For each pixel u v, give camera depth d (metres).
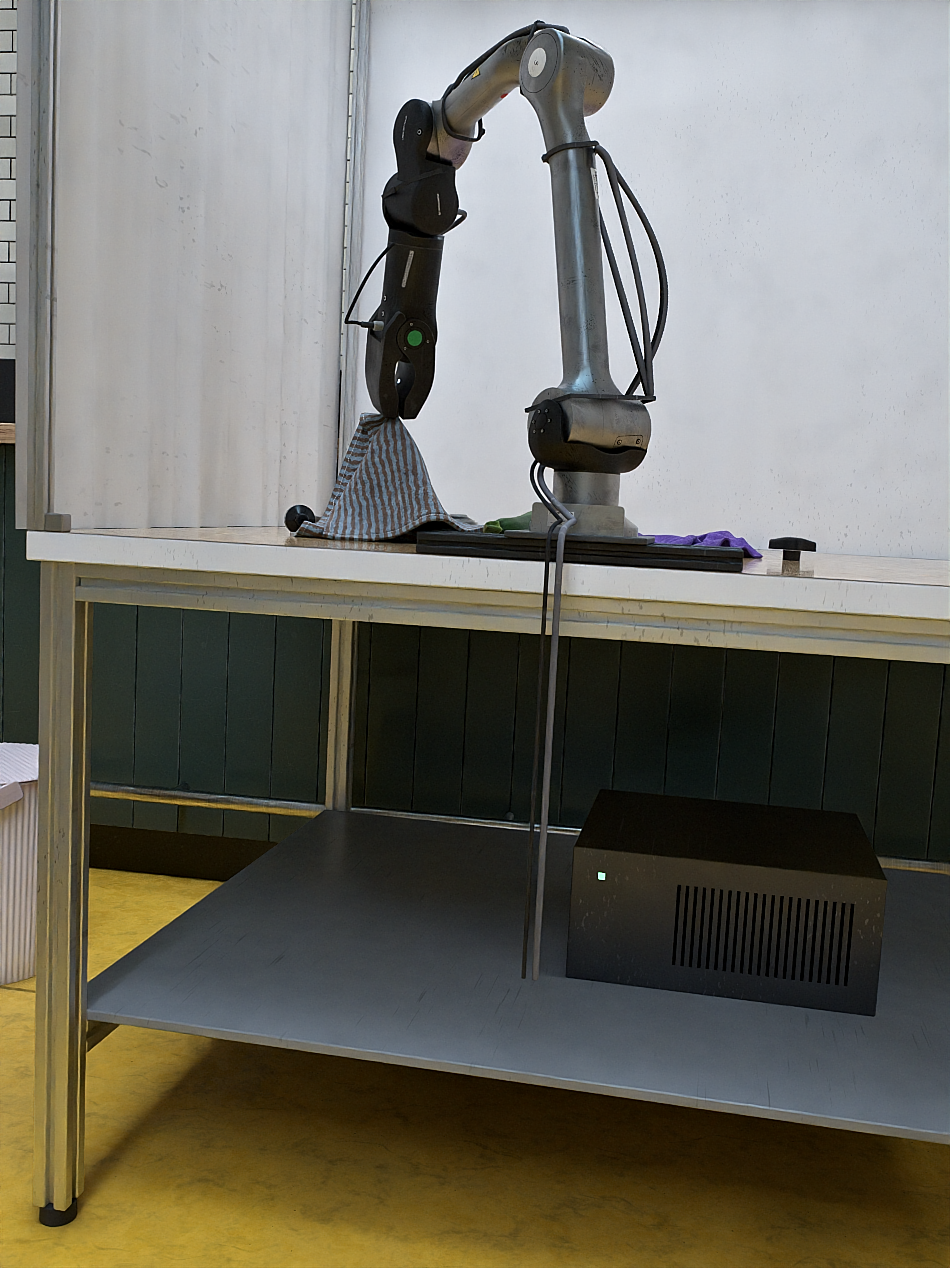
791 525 2.020
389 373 1.377
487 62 1.216
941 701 2.161
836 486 1.995
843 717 2.187
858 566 1.412
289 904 1.650
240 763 2.387
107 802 2.443
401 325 1.361
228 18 1.583
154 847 2.453
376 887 1.742
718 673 2.216
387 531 1.375
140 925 2.168
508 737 2.293
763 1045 1.283
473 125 1.289
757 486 2.034
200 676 2.383
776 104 1.967
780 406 2.009
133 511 1.416
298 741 2.363
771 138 1.974
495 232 2.073
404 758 2.331
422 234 1.344
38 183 1.156
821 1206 1.387
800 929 1.380
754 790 2.226
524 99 2.037
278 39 1.765
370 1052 1.223
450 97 1.267
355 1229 1.296
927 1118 1.142
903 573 1.260
